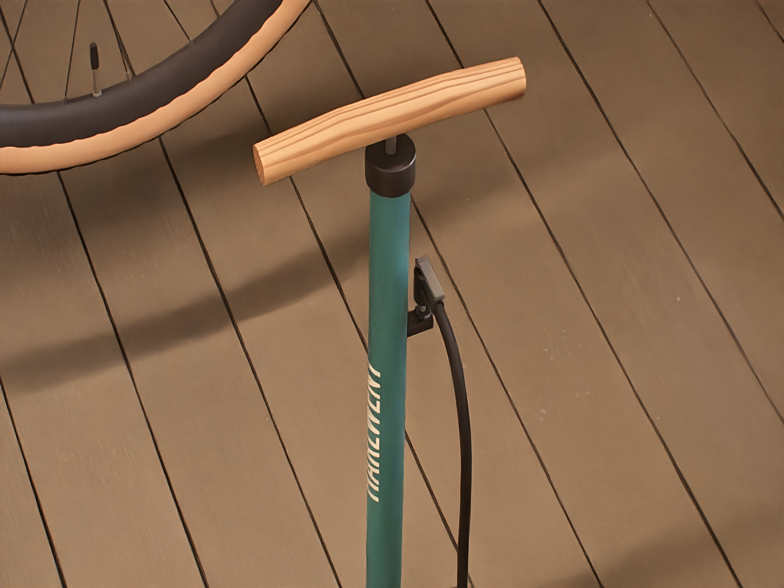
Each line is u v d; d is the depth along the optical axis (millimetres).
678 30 2967
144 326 2629
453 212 2753
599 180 2791
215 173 2787
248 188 2772
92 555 2425
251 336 2623
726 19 2982
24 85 2879
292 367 2594
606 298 2669
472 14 2979
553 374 2595
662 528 2461
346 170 2794
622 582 2415
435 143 2827
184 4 2981
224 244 2713
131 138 2328
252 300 2657
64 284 2668
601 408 2564
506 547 2441
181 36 2942
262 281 2677
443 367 2598
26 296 2655
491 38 2950
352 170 2795
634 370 2600
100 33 2943
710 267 2704
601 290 2677
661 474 2507
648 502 2482
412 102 1898
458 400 1994
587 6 2993
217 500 2473
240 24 2318
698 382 2591
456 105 1913
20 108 2272
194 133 2830
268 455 2514
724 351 2621
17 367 2587
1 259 2691
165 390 2569
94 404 2555
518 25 2967
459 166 2802
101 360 2596
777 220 2754
